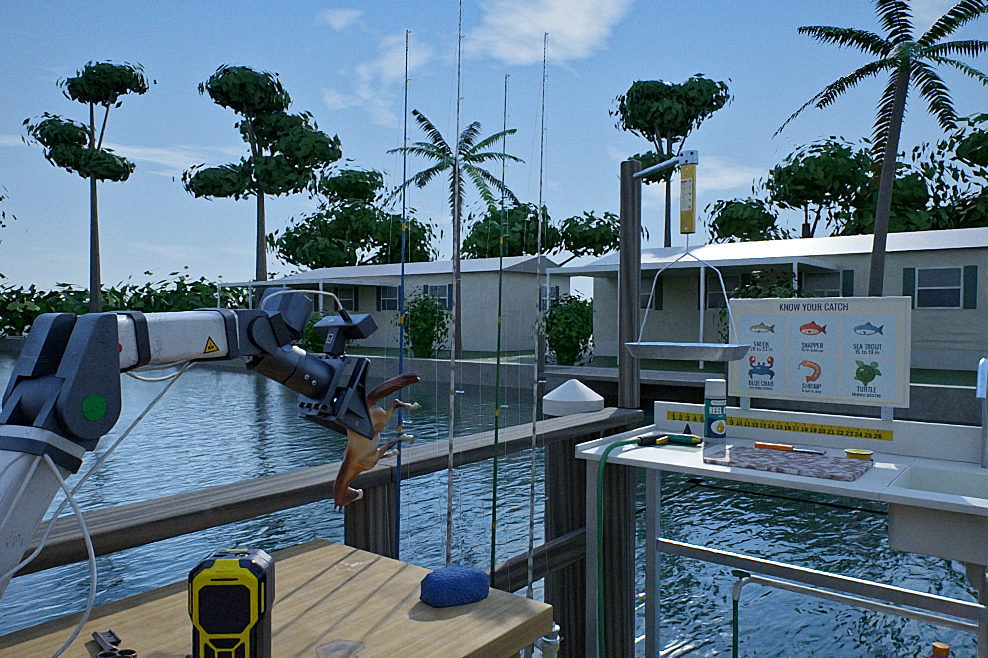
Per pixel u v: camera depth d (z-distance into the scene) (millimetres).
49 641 1000
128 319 775
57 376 708
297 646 980
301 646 979
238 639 759
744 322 2377
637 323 2635
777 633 4321
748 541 6073
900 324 2105
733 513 6931
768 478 1831
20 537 678
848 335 2189
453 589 1112
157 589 1184
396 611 1094
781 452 2102
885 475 1860
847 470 1860
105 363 730
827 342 2225
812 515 6879
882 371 2137
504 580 2155
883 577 5262
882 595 2080
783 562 5562
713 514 6893
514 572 2195
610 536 2593
